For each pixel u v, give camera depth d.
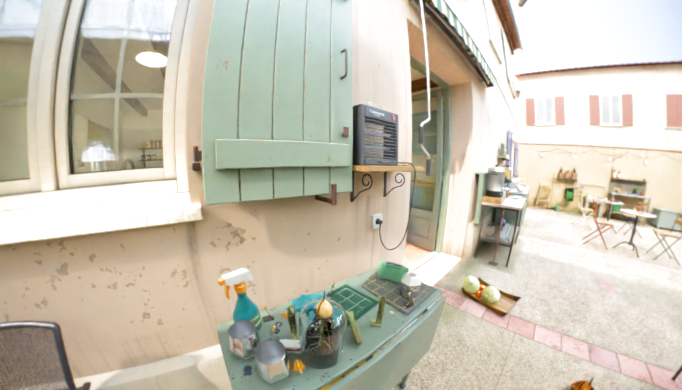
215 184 0.546
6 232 0.188
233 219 0.668
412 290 0.679
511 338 1.033
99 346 0.367
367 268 1.163
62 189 0.389
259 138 0.601
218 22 0.454
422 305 0.657
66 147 0.376
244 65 0.531
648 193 2.579
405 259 2.499
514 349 0.936
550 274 1.694
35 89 0.263
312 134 0.702
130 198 0.533
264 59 0.561
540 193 5.142
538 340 0.937
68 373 0.211
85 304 0.353
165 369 0.485
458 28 1.284
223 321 0.668
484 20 2.597
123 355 0.418
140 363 0.455
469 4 2.043
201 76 0.525
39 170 0.310
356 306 0.661
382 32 0.993
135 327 0.457
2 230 0.180
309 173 0.719
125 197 0.522
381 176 1.125
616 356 0.547
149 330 0.488
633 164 2.894
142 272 0.481
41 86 0.269
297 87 0.642
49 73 0.277
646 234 2.059
